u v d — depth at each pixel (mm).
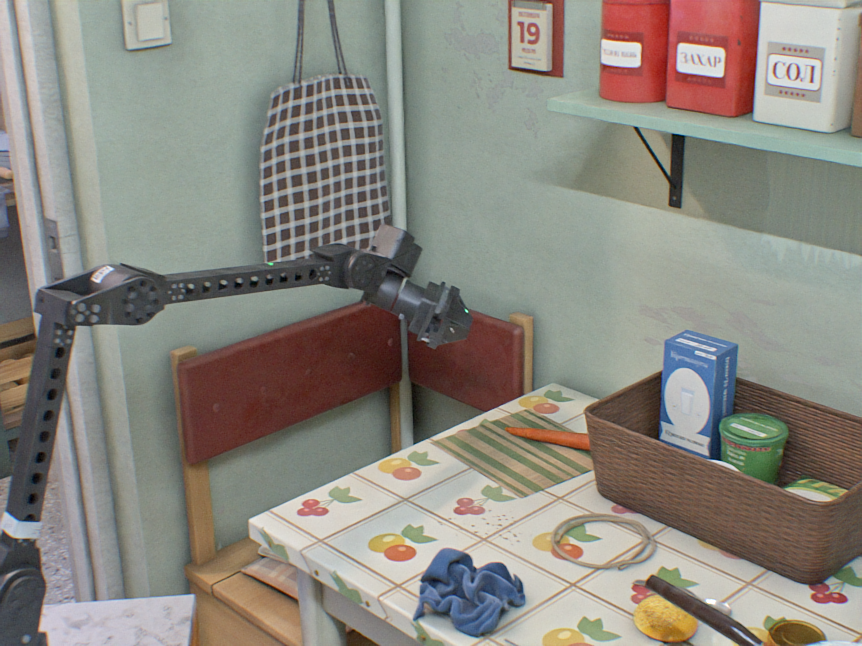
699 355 1841
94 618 1792
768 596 1604
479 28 2157
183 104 2034
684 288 1986
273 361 2219
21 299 3908
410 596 1622
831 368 1830
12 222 3824
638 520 1786
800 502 1569
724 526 1683
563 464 1943
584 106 1775
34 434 1559
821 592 1610
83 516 2260
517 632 1545
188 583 2293
